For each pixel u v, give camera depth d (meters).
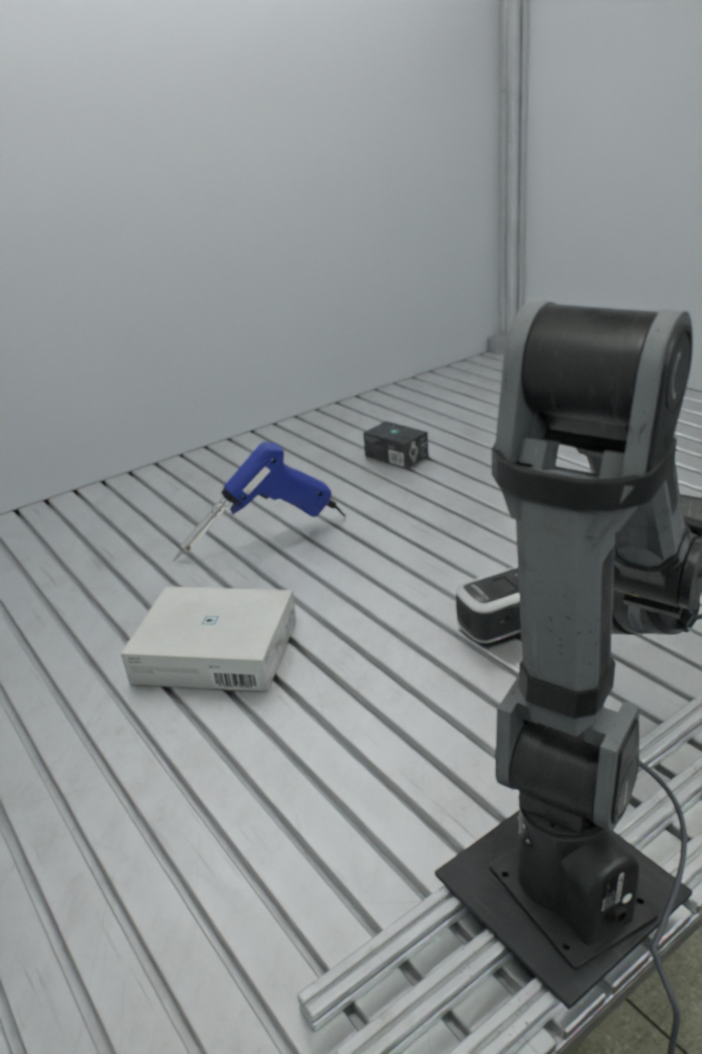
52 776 0.808
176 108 1.278
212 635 0.915
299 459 1.432
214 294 1.427
